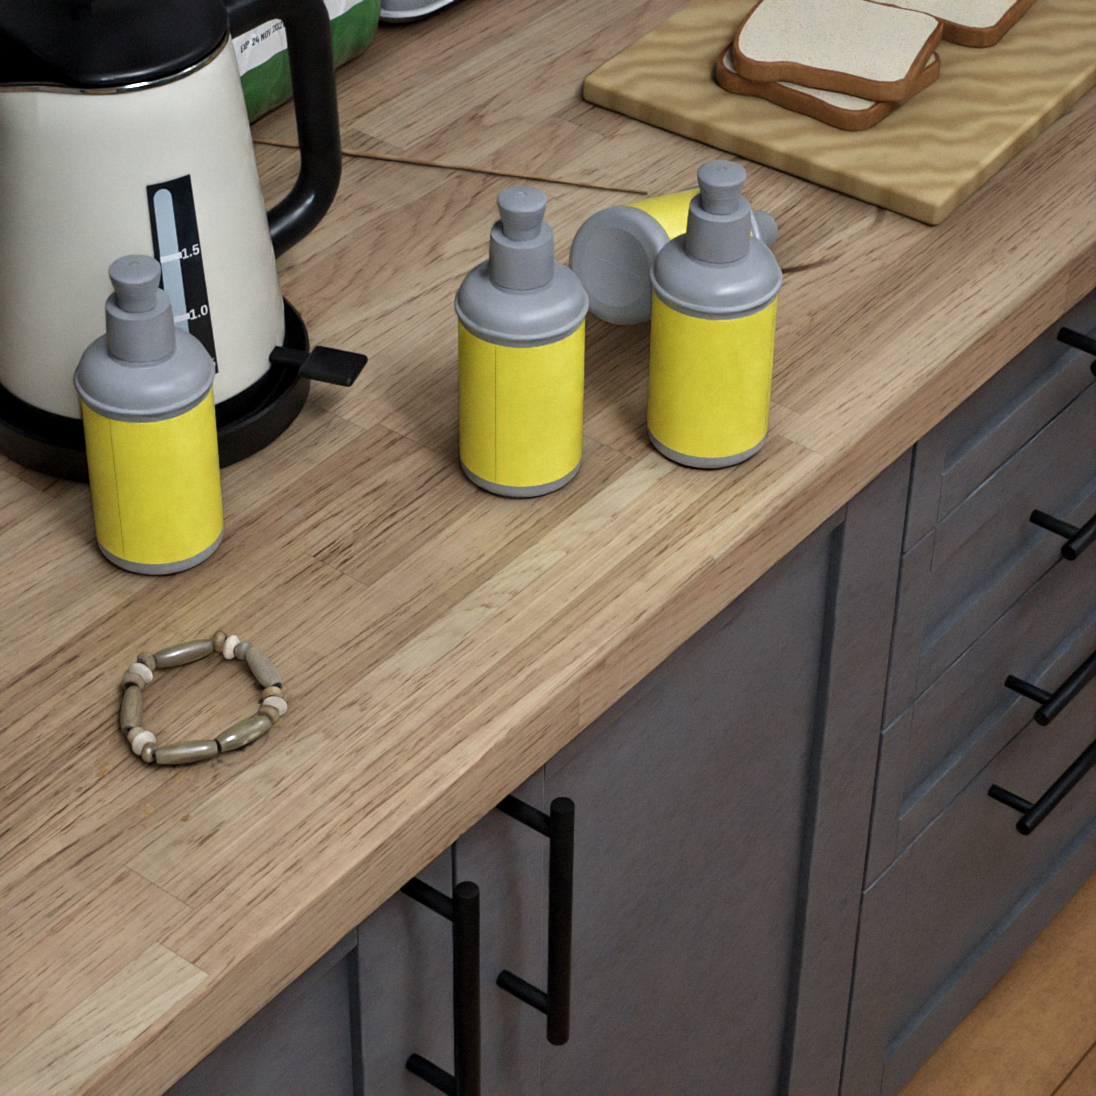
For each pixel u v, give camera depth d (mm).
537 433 1385
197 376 1306
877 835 1833
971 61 1735
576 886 1514
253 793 1243
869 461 1480
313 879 1202
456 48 1778
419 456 1440
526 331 1346
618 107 1710
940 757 1894
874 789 1800
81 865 1207
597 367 1504
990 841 2052
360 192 1641
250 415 1437
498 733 1276
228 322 1401
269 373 1444
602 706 1342
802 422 1467
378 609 1344
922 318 1544
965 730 1912
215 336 1398
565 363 1368
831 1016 1902
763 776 1661
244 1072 1305
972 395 1684
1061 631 1991
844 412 1474
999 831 2059
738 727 1603
